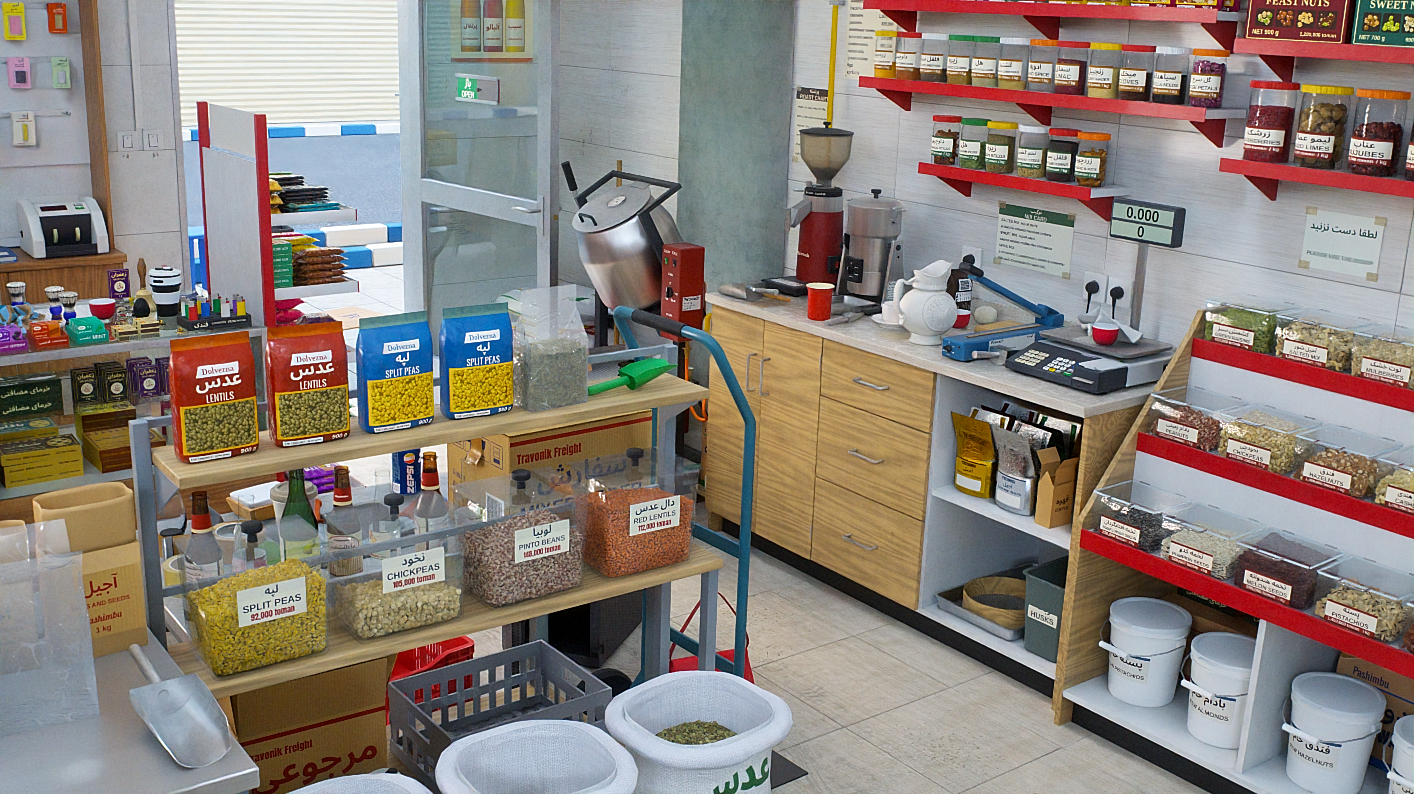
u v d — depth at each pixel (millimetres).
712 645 2744
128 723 1892
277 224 4031
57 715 1904
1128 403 3648
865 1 4504
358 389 2266
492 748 2395
